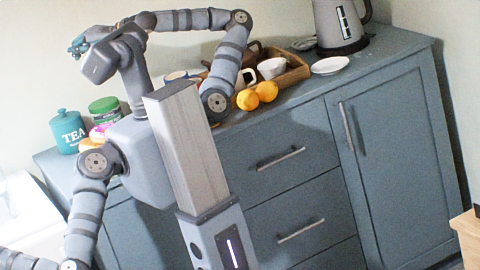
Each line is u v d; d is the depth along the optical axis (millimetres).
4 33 2792
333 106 2827
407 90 2940
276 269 2892
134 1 2940
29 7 2804
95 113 2844
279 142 2777
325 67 2904
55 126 2790
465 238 2478
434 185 3088
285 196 2836
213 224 2249
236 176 2744
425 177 3063
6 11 2777
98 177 2213
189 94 2159
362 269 3039
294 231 2884
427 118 3003
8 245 2438
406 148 2998
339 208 2935
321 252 2950
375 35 2957
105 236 2612
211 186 2243
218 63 2458
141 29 2296
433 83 2967
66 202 2672
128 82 2271
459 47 2907
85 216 2159
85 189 2197
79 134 2811
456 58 2947
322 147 2848
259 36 3161
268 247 2858
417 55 2912
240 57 2485
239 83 2821
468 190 3211
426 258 3145
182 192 2228
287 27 3198
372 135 2927
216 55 2478
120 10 2928
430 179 3074
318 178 2871
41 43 2847
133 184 2291
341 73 2834
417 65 2922
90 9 2886
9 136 2880
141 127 2245
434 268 3215
